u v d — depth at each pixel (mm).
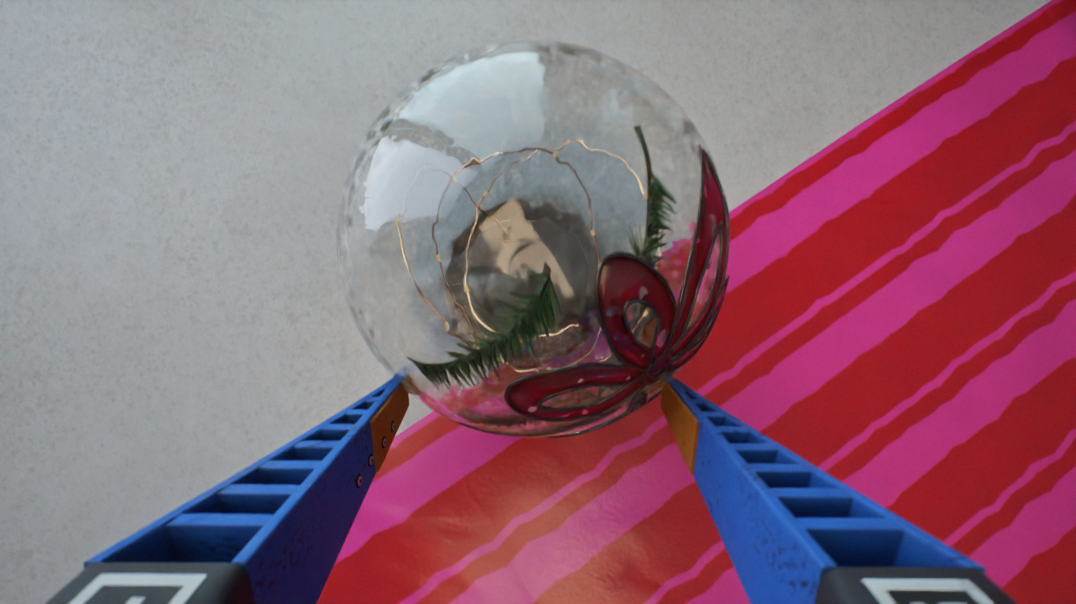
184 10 253
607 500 237
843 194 265
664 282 124
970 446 253
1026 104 280
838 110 272
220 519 87
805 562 80
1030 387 260
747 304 254
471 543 230
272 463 107
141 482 225
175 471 226
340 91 254
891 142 271
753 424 247
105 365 230
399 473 231
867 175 268
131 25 250
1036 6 289
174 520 87
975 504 250
